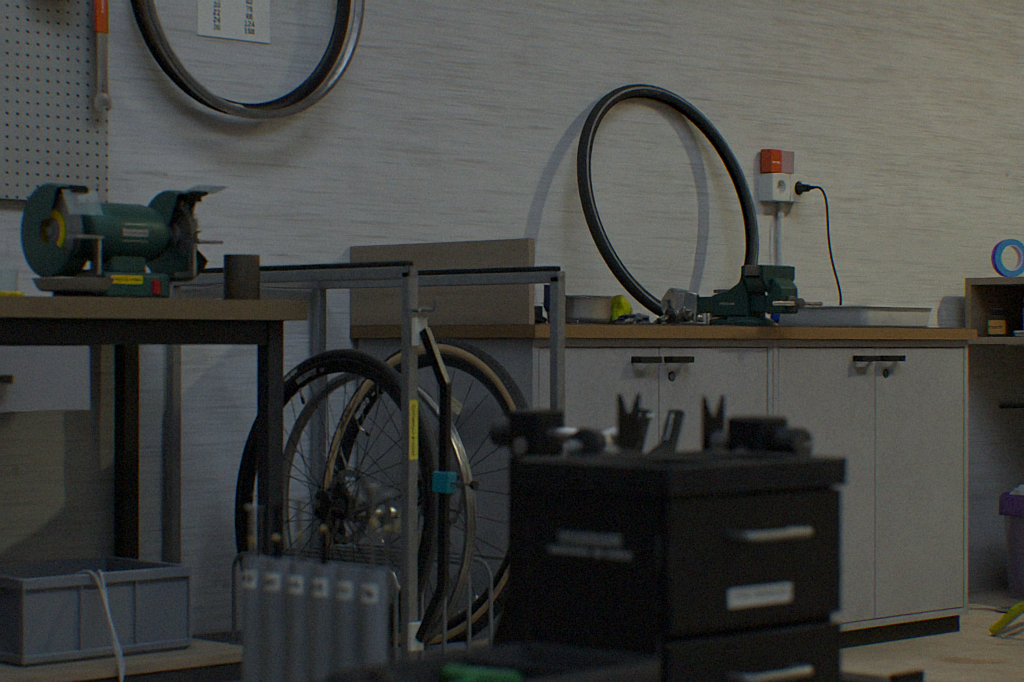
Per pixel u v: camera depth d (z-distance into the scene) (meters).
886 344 6.099
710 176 6.548
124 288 4.597
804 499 2.682
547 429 3.133
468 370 5.093
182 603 4.689
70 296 4.397
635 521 2.552
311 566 3.021
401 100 5.724
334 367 4.985
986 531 7.515
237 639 5.311
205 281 5.095
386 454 5.525
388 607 3.026
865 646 6.052
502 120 5.969
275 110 5.325
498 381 5.011
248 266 4.726
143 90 5.180
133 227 4.629
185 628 4.694
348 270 4.748
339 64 5.463
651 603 2.535
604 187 6.240
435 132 5.804
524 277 4.984
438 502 4.562
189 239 4.733
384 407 5.530
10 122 4.910
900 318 6.260
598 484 2.589
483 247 5.268
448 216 5.836
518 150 6.010
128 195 5.152
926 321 6.353
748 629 2.822
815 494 2.696
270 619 3.049
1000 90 7.569
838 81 6.962
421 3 5.770
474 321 5.289
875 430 6.068
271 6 5.436
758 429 2.842
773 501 2.642
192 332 4.567
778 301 5.642
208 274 5.087
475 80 5.901
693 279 6.497
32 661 4.431
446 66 5.830
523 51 6.023
